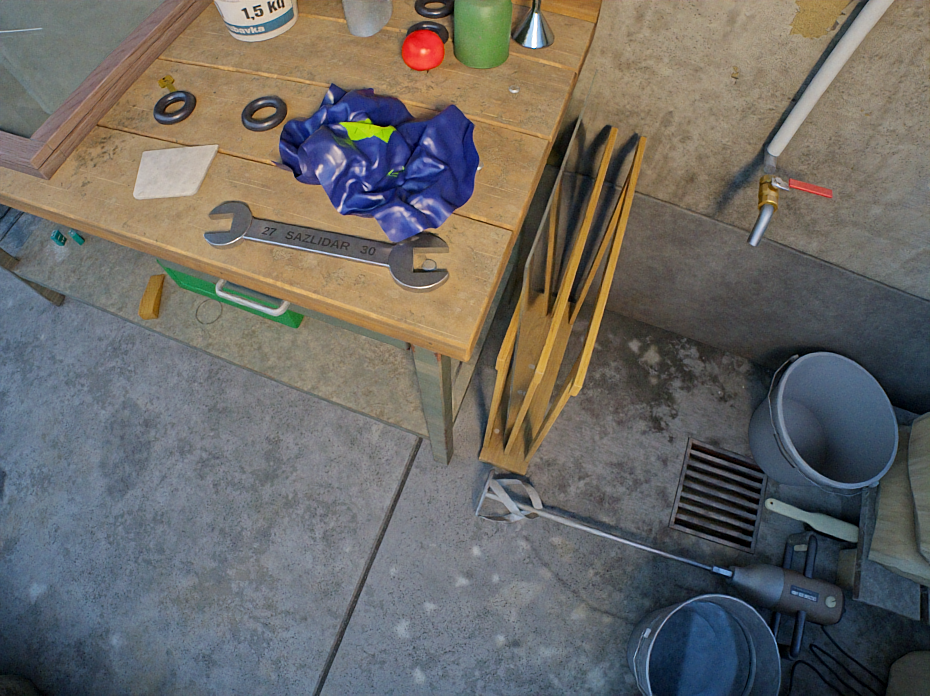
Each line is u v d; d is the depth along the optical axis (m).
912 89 0.641
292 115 0.637
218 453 1.326
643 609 1.171
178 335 1.215
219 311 1.239
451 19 0.717
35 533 1.233
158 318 1.234
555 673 1.119
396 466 1.315
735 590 1.180
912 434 1.092
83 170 0.613
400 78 0.662
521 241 1.219
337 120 0.568
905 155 0.724
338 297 0.531
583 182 1.075
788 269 1.047
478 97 0.645
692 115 0.834
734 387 1.388
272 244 0.552
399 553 1.231
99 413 1.367
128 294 1.262
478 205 0.575
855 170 0.784
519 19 0.717
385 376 1.171
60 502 1.266
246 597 1.186
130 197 0.591
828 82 0.651
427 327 0.517
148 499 1.275
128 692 1.090
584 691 1.101
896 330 1.057
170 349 1.443
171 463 1.314
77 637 1.135
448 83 0.656
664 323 1.427
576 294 1.468
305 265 0.546
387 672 1.123
